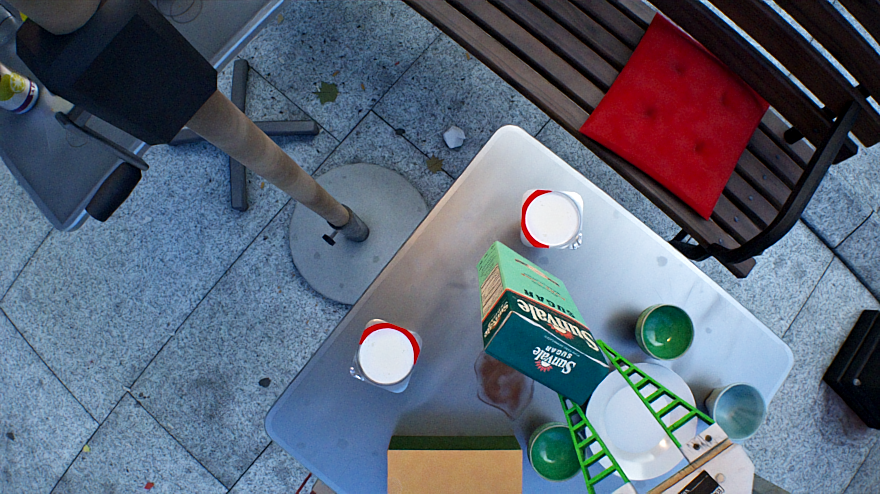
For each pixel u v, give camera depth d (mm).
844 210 1329
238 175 1362
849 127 770
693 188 925
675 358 593
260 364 1368
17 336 1375
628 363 344
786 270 1389
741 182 960
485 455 579
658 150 922
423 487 576
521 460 579
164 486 1335
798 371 1361
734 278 1387
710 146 918
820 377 1358
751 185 982
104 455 1342
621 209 669
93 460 1341
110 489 1333
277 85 1445
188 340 1375
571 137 1428
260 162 547
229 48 693
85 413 1354
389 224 1328
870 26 656
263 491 1334
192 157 1426
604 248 663
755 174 964
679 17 915
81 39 246
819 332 1371
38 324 1380
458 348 651
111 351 1372
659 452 626
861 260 1352
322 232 1328
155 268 1395
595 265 661
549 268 661
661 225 1402
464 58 1451
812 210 1368
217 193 1415
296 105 1443
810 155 974
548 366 326
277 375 1365
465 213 668
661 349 628
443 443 599
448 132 1382
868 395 1225
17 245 1403
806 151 974
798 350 1367
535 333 319
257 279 1391
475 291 658
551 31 990
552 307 372
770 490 878
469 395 645
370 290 659
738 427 609
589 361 324
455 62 1450
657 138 920
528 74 976
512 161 675
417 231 666
